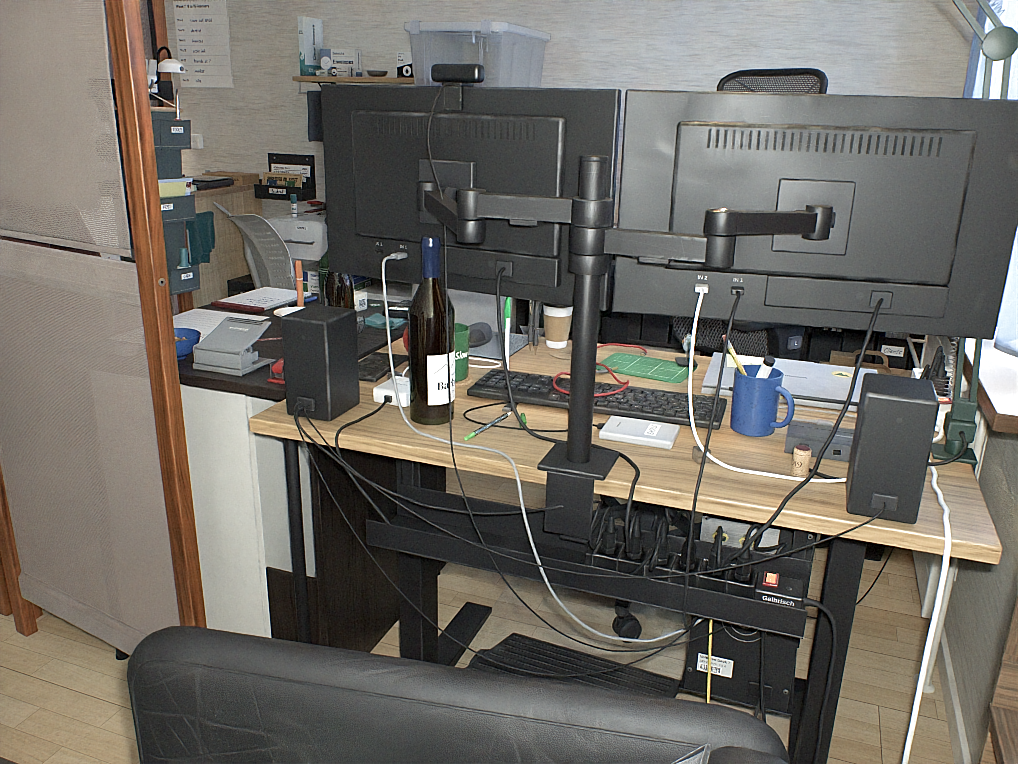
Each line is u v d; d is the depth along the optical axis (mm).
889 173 1122
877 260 1159
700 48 3183
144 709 896
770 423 1336
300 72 3600
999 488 1694
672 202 1196
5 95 1484
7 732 1698
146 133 1324
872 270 1165
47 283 1569
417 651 1749
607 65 3318
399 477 1634
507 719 768
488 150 1282
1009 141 1096
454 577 2299
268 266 2981
